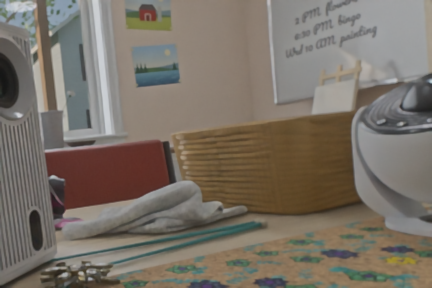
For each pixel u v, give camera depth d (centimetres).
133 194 95.8
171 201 48.3
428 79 35.3
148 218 48.4
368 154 37.2
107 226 48.6
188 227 48.5
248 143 51.6
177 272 31.9
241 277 29.3
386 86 222.9
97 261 38.8
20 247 35.3
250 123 50.7
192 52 293.0
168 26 286.6
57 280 30.5
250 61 306.9
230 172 55.2
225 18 301.2
